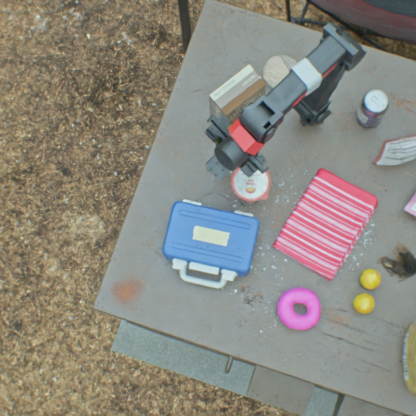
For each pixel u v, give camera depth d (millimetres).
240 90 2077
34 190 3171
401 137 1976
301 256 2104
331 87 1950
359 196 2135
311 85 1762
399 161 2103
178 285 2110
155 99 3241
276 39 2243
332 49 1767
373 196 2129
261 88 2080
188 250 2034
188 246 2036
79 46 3289
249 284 2108
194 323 2090
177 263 2042
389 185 2157
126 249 2130
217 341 2080
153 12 3315
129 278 2115
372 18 2570
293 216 2128
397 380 2056
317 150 2178
